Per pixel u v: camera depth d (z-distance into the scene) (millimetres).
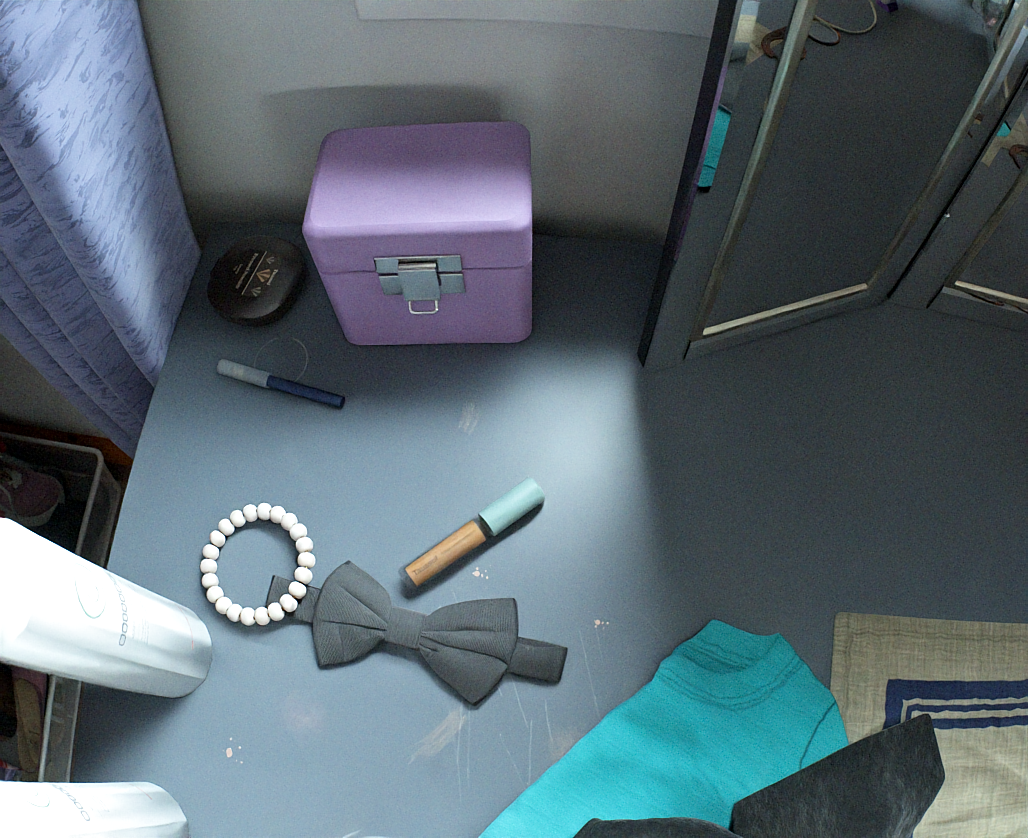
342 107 461
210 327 502
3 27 210
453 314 455
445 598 415
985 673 378
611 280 514
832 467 448
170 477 449
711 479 447
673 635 403
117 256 372
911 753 357
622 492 444
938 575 412
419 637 393
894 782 347
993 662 381
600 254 525
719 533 431
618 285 512
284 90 447
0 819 191
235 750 370
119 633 292
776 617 406
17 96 240
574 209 539
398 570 423
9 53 222
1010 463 445
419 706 386
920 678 381
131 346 442
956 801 341
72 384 497
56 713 997
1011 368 480
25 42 228
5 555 232
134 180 380
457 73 429
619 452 456
